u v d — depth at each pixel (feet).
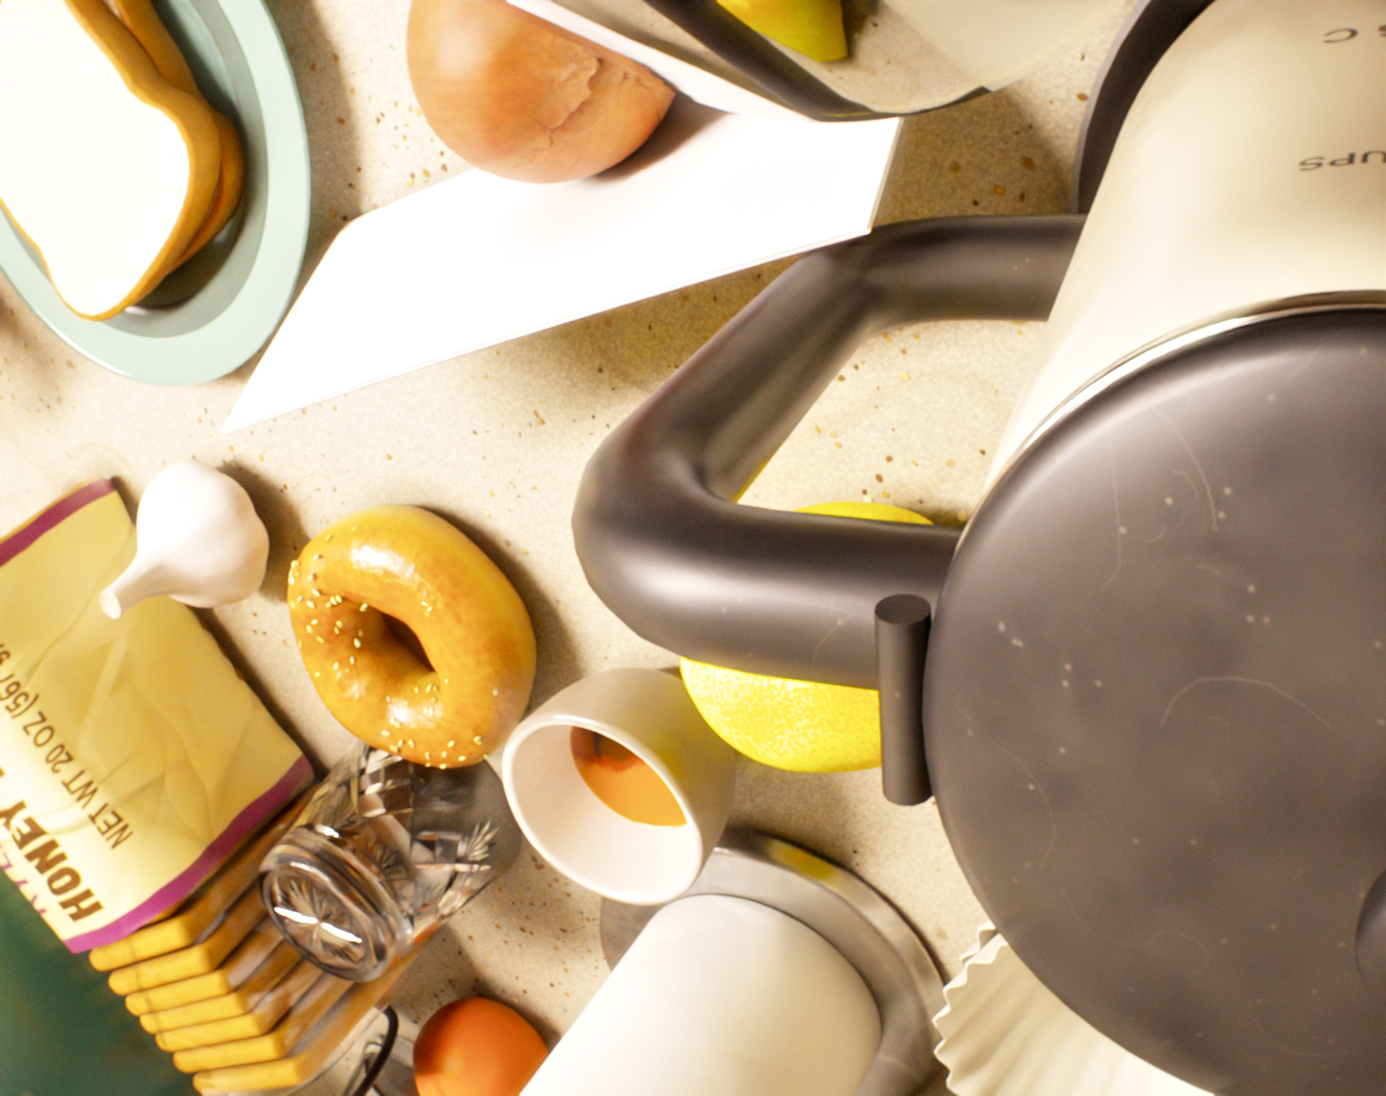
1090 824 0.589
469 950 2.176
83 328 1.816
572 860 1.668
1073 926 0.625
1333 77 0.652
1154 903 0.590
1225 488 0.495
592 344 1.519
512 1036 2.111
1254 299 0.505
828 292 0.977
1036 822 0.606
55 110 1.551
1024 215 1.051
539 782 1.668
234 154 1.547
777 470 1.490
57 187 1.614
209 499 1.792
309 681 2.030
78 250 1.652
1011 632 0.571
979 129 1.213
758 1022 1.623
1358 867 0.529
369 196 1.558
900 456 1.415
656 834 1.682
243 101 1.508
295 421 1.785
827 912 1.713
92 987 2.252
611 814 1.704
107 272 1.646
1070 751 0.578
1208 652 0.523
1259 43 0.758
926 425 1.384
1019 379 1.314
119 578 1.756
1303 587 0.493
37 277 1.815
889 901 1.715
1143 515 0.517
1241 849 0.554
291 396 1.366
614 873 1.661
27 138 1.597
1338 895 0.540
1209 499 0.500
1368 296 0.467
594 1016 1.667
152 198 1.548
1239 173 0.607
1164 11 1.025
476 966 2.189
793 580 0.680
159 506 1.798
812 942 1.723
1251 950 0.576
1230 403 0.486
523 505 1.675
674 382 0.858
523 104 1.142
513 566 1.730
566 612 1.726
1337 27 0.715
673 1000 1.636
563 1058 1.617
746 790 1.733
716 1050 1.582
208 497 1.792
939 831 1.625
